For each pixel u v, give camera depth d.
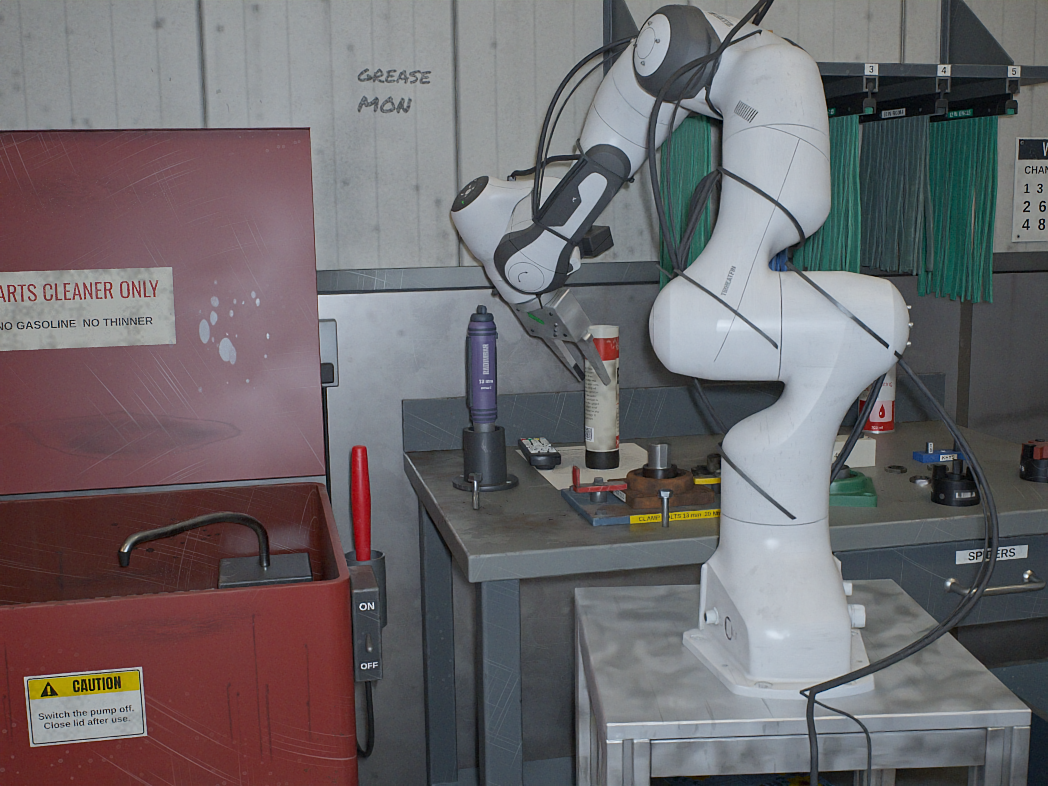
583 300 2.133
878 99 2.035
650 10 2.082
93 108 1.911
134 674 1.398
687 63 1.207
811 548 1.211
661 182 2.028
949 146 2.065
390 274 2.051
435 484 1.835
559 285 1.623
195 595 1.401
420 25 2.002
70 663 1.381
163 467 1.915
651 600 1.417
